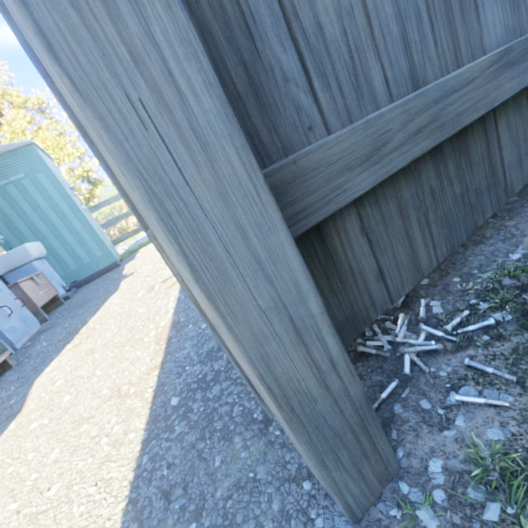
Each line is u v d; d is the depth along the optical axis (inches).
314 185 13.39
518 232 25.21
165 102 6.87
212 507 15.62
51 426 32.29
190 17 11.48
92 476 22.04
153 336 43.04
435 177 19.97
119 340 48.67
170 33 6.75
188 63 7.01
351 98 15.76
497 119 22.91
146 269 110.84
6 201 149.75
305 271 9.38
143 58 6.55
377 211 17.64
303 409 9.99
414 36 17.52
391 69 16.92
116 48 6.28
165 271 87.84
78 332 68.13
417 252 19.91
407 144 16.06
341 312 17.13
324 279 16.24
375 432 12.01
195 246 7.60
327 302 16.53
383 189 17.68
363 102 16.19
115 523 17.45
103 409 30.40
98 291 118.36
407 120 15.86
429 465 12.88
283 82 13.73
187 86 7.06
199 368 29.07
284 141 14.10
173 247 7.36
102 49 6.17
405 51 17.30
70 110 9.99
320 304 9.82
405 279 19.61
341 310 17.11
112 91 6.34
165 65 6.78
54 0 5.70
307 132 14.66
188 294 12.07
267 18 13.00
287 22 13.78
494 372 15.04
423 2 17.56
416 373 17.35
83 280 170.04
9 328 85.72
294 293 9.27
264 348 8.96
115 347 46.40
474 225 22.99
